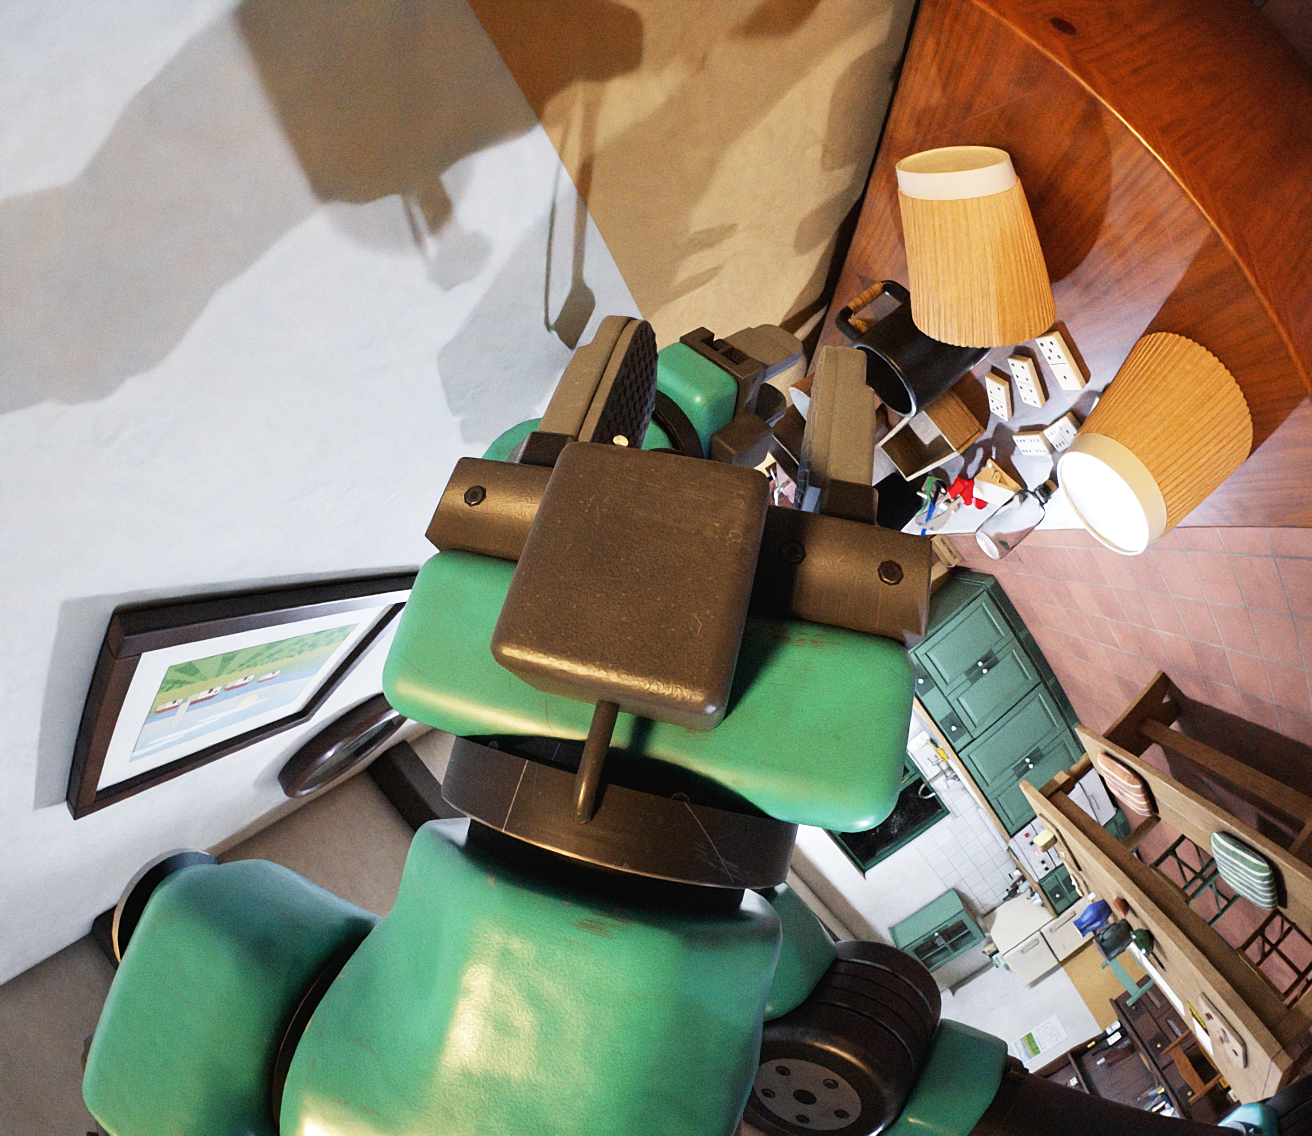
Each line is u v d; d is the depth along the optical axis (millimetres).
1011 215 214
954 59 175
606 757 81
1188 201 125
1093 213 191
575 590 71
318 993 71
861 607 89
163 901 69
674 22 146
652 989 63
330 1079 54
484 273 243
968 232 230
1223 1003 581
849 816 78
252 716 465
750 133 254
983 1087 178
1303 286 117
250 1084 51
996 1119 162
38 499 118
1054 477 443
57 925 342
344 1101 51
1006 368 397
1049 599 2440
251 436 213
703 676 65
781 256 457
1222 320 156
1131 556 1499
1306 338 123
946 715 3138
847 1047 203
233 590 299
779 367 330
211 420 183
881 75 243
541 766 76
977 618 3059
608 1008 62
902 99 239
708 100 209
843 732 81
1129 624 1759
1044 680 3025
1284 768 963
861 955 276
